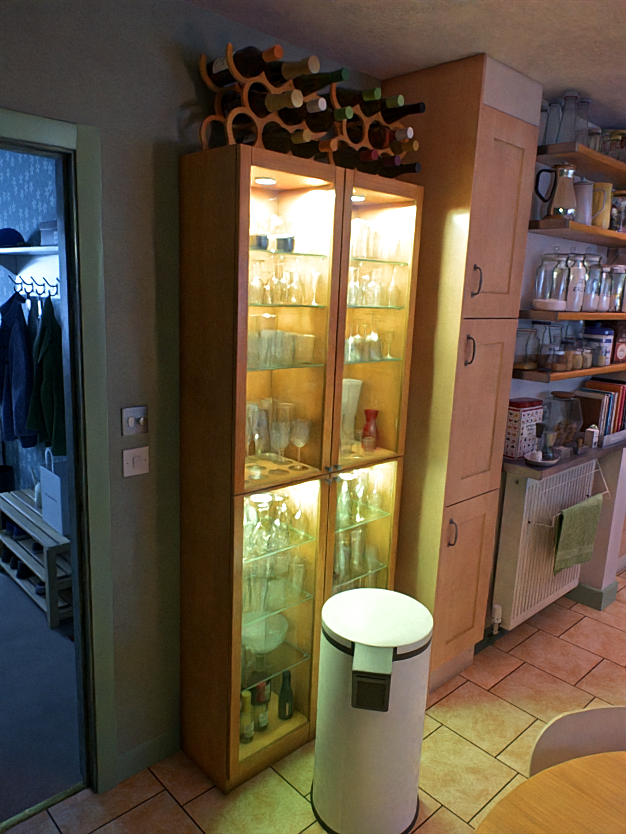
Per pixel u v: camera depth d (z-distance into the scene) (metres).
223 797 2.070
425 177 2.269
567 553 2.899
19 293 3.550
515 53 2.050
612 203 2.906
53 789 2.071
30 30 1.526
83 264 1.708
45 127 1.573
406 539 2.531
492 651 2.989
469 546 2.591
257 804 2.048
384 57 2.138
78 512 1.880
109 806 2.014
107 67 1.667
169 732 2.227
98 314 1.755
